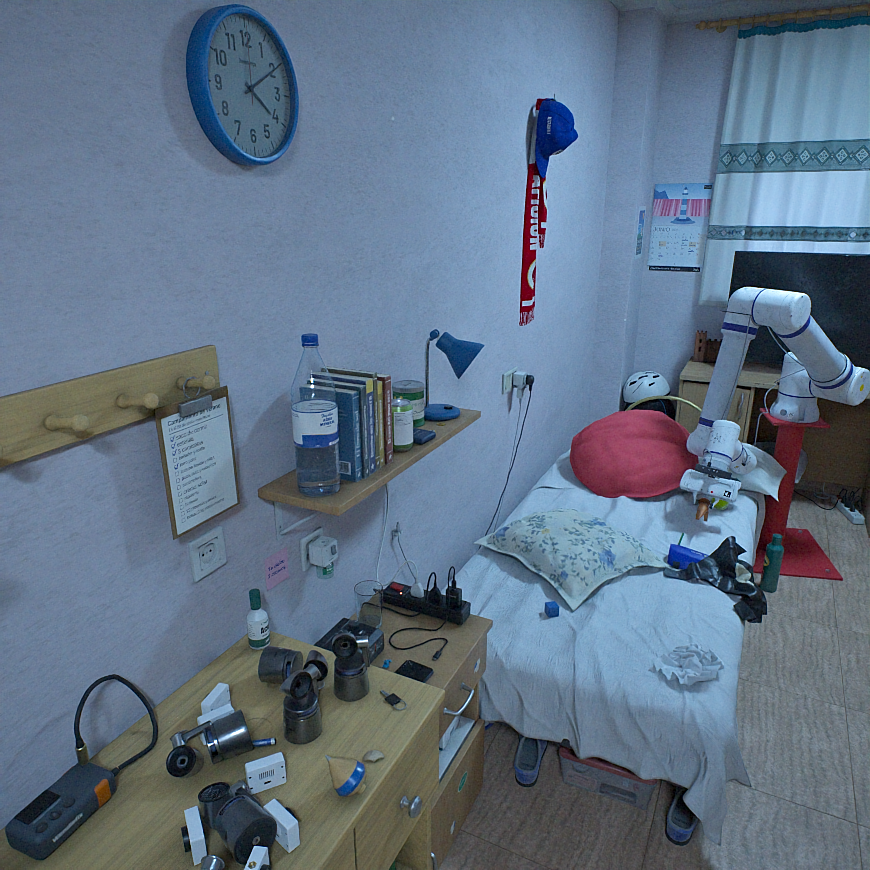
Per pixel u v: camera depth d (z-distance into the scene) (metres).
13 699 0.974
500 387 2.601
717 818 1.635
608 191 3.602
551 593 2.113
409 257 1.819
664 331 4.050
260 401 1.362
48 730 1.034
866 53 3.195
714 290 3.773
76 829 0.969
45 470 0.967
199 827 0.919
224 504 1.251
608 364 3.880
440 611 1.711
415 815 1.137
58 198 0.925
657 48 3.453
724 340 2.631
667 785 1.962
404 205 1.755
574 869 1.717
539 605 2.044
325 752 1.102
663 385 3.831
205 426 1.179
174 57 1.059
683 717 1.633
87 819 0.984
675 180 3.781
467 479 2.434
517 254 2.554
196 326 1.181
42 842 0.911
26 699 0.993
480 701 1.869
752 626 2.690
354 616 1.737
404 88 1.673
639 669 1.774
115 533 1.092
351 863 1.015
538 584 2.127
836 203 3.418
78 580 1.042
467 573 2.235
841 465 3.764
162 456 1.103
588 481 2.871
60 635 1.028
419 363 1.963
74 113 0.928
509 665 1.821
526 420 2.956
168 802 1.012
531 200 2.566
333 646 1.188
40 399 0.928
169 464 1.118
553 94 2.652
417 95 1.733
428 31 1.735
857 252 3.431
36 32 0.867
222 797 0.964
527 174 2.525
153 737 1.125
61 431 0.963
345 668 1.202
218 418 1.204
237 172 1.214
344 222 1.529
